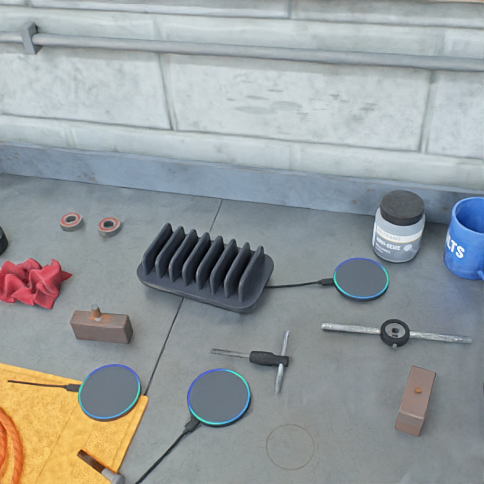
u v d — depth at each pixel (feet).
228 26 2.834
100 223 3.339
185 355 2.729
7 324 2.924
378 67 2.792
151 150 3.491
